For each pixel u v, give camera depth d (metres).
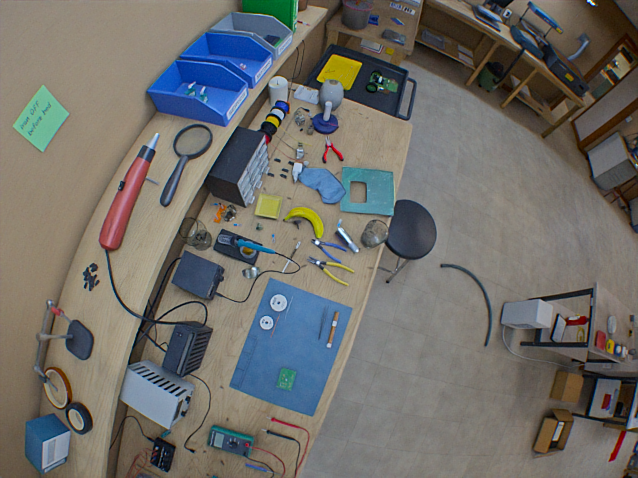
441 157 2.160
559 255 2.072
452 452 1.520
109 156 0.398
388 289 1.811
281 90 0.940
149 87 0.415
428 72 2.504
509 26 1.770
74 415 0.298
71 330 0.335
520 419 1.610
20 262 0.246
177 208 0.426
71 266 0.376
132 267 0.392
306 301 0.853
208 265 0.768
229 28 0.533
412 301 1.805
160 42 0.368
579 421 1.600
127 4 0.234
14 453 0.167
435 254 1.912
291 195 0.944
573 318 1.559
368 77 1.283
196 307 0.816
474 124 2.353
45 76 0.179
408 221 1.272
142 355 0.751
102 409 0.319
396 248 1.230
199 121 0.476
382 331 1.734
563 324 1.620
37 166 0.238
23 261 0.253
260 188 0.940
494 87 2.441
